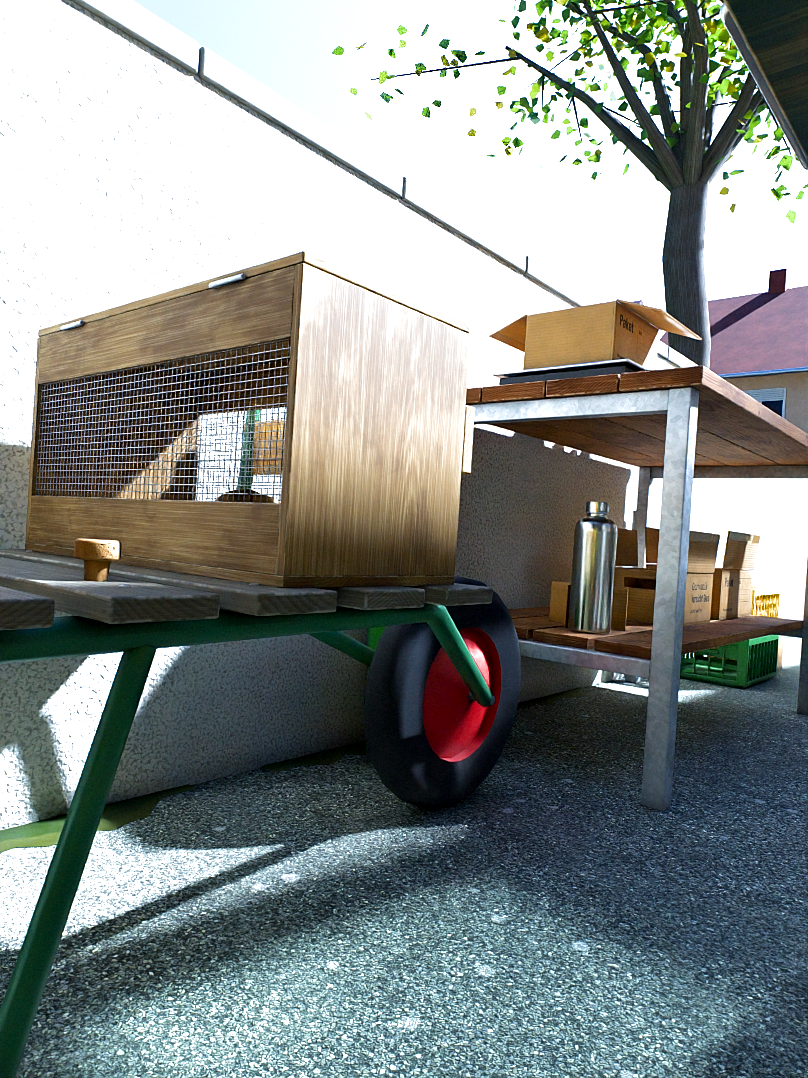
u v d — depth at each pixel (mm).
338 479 653
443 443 766
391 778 1101
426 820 1151
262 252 1290
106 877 901
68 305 1039
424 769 1127
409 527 731
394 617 771
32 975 471
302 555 625
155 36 1108
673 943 836
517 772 1422
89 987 689
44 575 587
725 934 863
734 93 5012
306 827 1093
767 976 782
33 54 985
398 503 716
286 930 809
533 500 2036
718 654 2545
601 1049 651
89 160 1050
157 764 1186
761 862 1075
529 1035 663
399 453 713
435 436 755
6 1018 462
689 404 1255
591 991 735
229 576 658
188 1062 602
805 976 787
